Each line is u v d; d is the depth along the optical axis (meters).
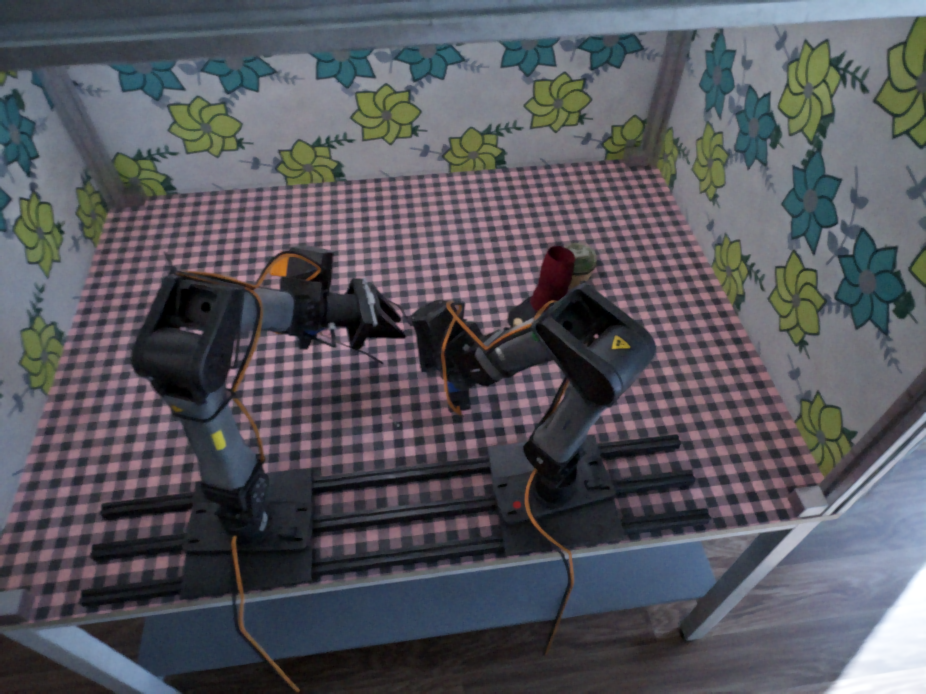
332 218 1.504
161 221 1.494
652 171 1.627
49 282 1.229
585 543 0.989
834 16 0.386
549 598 1.498
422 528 1.029
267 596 1.010
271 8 0.341
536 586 1.515
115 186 1.475
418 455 1.112
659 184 1.593
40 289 1.196
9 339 1.088
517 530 1.001
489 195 1.562
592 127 1.575
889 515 1.882
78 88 1.333
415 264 1.409
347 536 1.020
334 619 1.465
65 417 1.156
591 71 1.461
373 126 1.492
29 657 1.626
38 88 1.261
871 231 0.924
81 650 1.115
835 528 1.856
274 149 1.502
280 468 1.095
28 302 1.154
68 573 0.980
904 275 0.872
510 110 1.508
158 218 1.500
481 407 1.175
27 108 1.215
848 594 1.738
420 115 1.486
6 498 1.037
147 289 1.356
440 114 1.491
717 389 1.204
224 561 0.967
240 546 0.966
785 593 1.739
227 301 0.723
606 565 1.548
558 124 1.555
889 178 0.880
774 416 1.167
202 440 0.804
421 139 1.535
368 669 1.614
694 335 1.287
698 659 1.634
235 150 1.490
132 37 0.342
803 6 0.379
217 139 1.463
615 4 0.368
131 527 1.027
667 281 1.382
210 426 0.781
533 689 1.588
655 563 1.552
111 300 1.336
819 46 0.993
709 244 1.408
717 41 1.289
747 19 0.380
